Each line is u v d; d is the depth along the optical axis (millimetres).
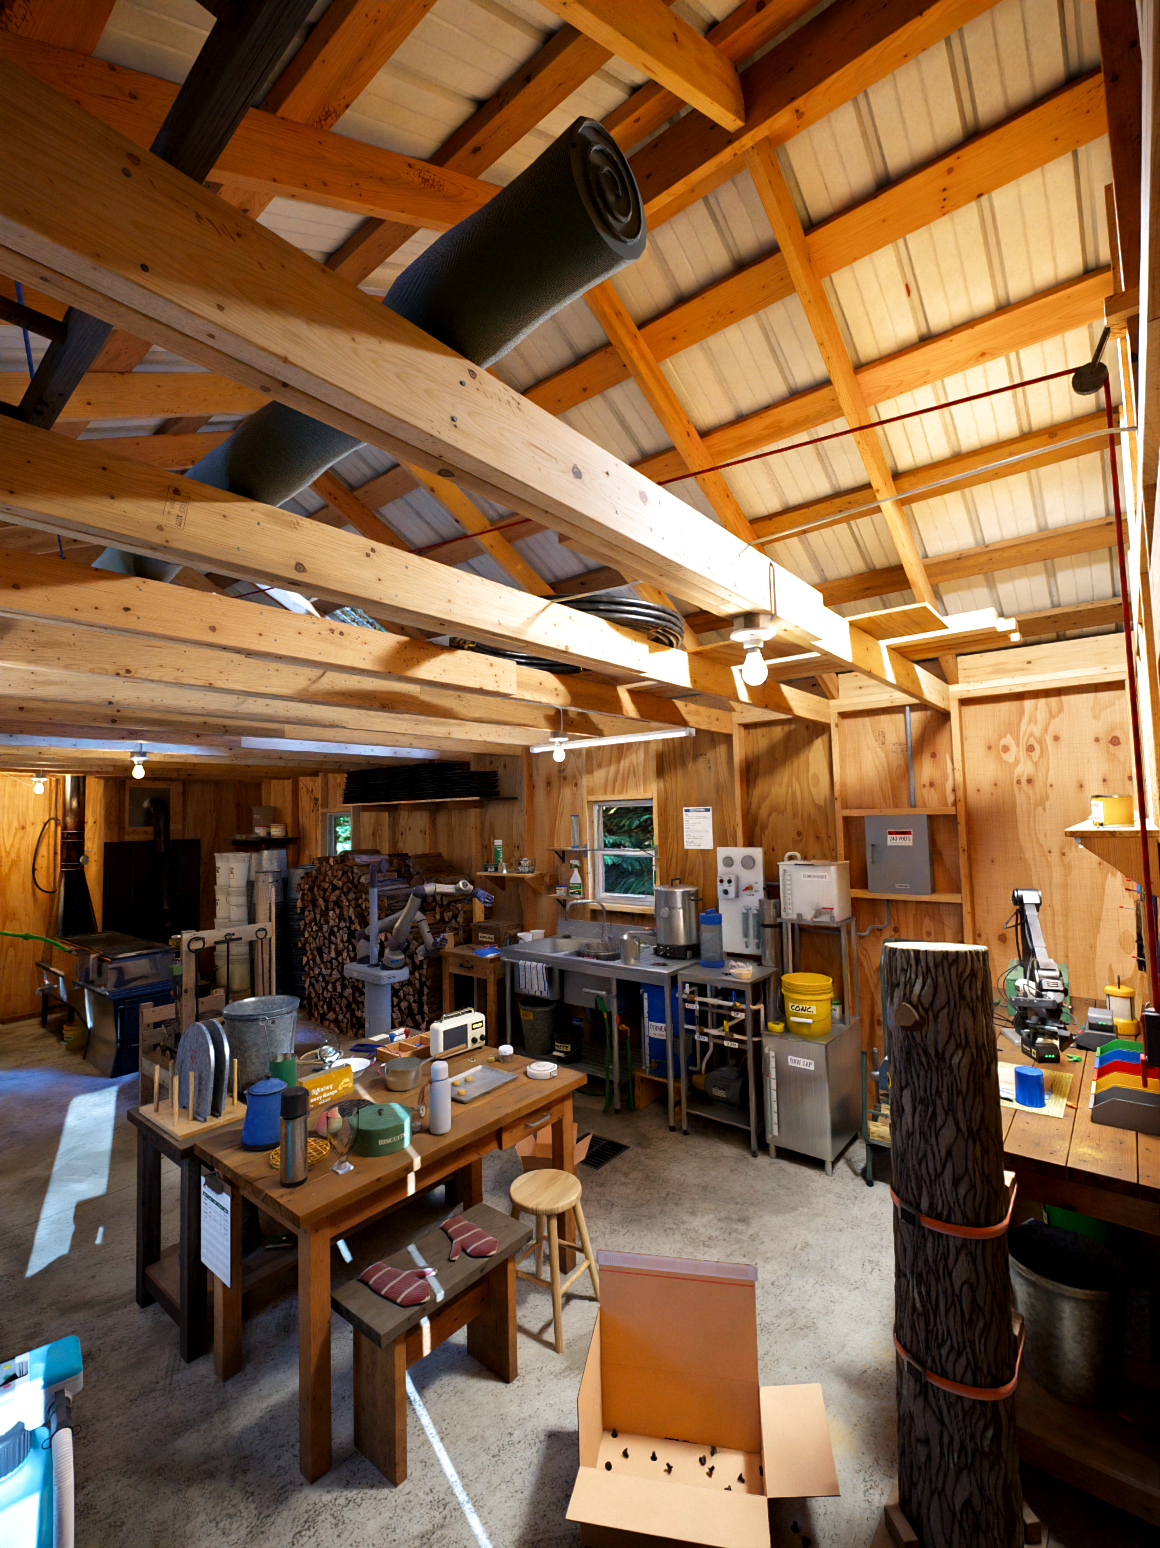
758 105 1755
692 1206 3102
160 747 4570
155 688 2872
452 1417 2030
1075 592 3053
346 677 2879
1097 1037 2437
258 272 710
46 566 1577
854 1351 2239
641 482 1269
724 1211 3056
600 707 3277
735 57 1726
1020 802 3423
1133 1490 1600
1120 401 2307
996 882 3477
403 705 3098
